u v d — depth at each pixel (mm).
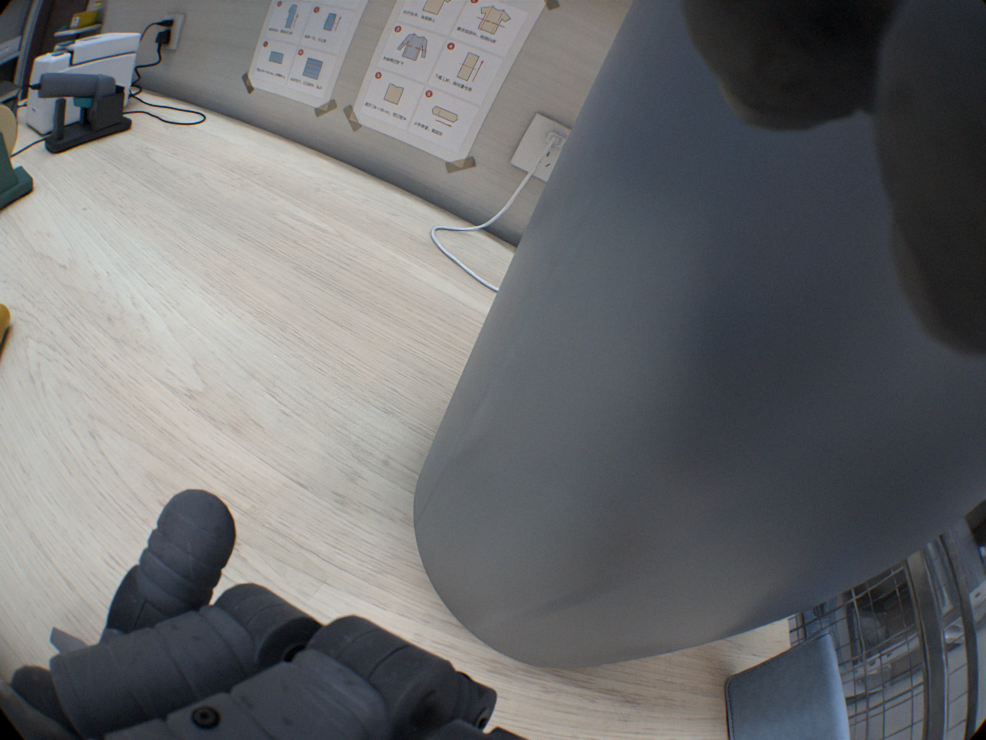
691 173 68
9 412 114
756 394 66
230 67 505
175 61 498
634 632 117
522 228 591
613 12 379
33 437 121
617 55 91
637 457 90
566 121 486
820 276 53
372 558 200
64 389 153
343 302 339
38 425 128
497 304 154
